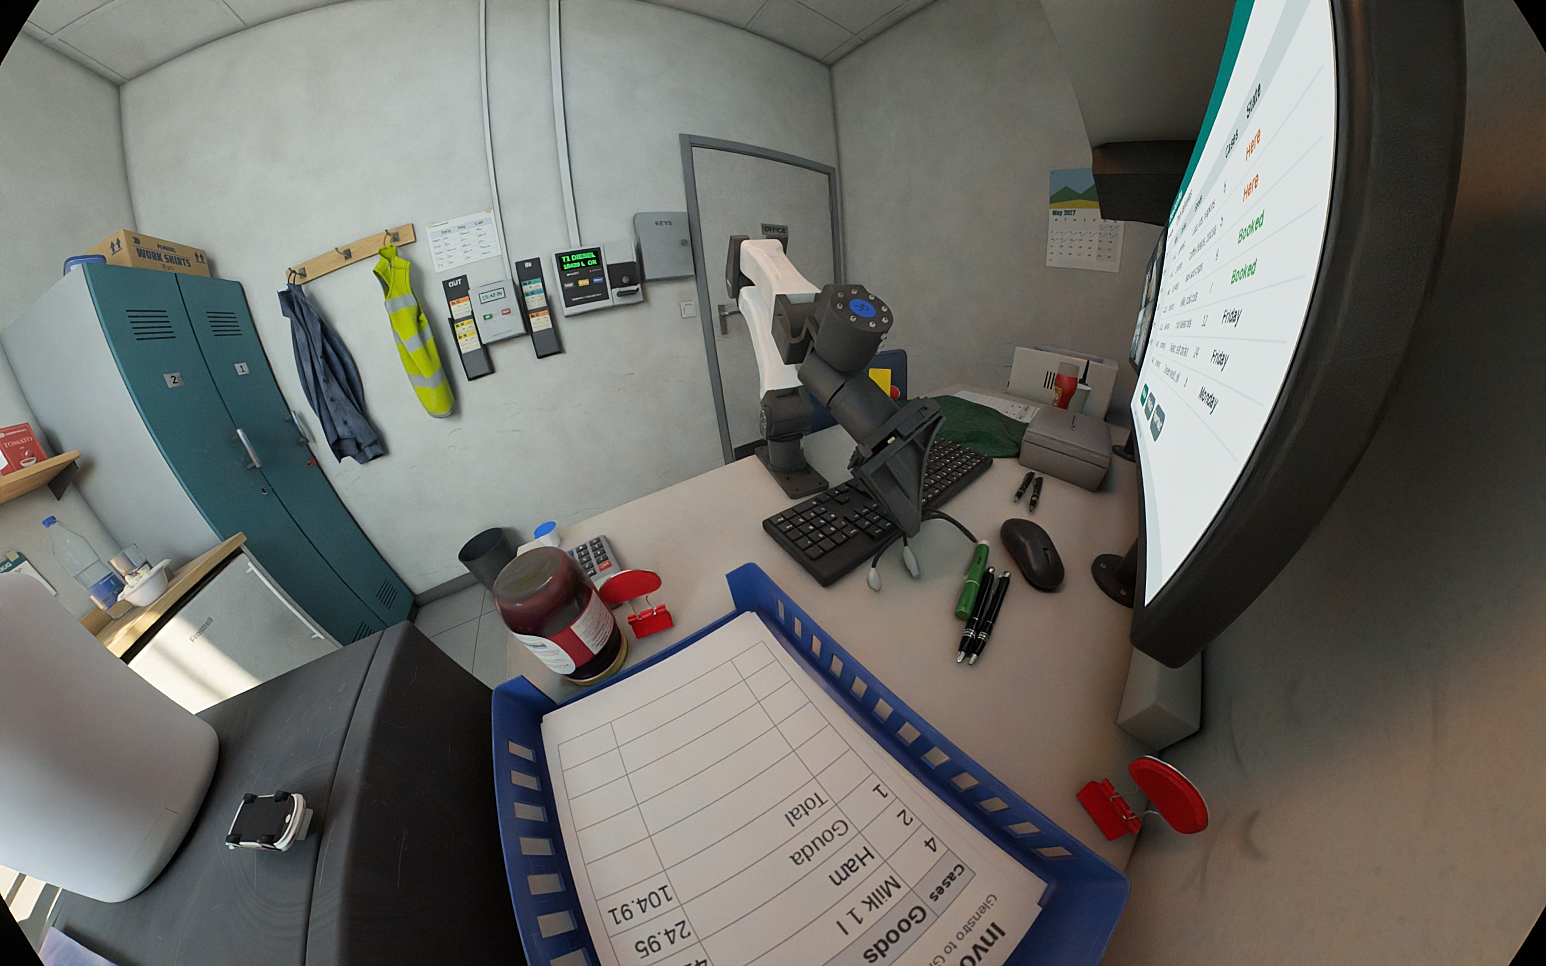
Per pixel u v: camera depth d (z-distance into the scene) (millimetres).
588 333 1226
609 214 1034
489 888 64
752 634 247
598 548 376
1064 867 63
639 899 79
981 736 165
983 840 93
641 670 238
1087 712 150
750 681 209
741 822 123
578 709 182
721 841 113
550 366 1180
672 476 1797
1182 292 132
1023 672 199
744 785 143
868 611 286
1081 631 213
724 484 531
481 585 1234
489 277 865
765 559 365
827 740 166
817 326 270
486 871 72
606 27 522
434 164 510
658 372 1508
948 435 614
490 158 626
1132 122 147
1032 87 550
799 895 85
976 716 179
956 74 719
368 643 118
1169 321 170
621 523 450
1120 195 285
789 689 201
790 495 472
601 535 406
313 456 575
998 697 187
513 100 545
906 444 280
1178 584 64
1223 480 53
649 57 701
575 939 53
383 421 772
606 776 142
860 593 307
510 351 1045
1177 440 108
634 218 1081
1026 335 1183
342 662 98
